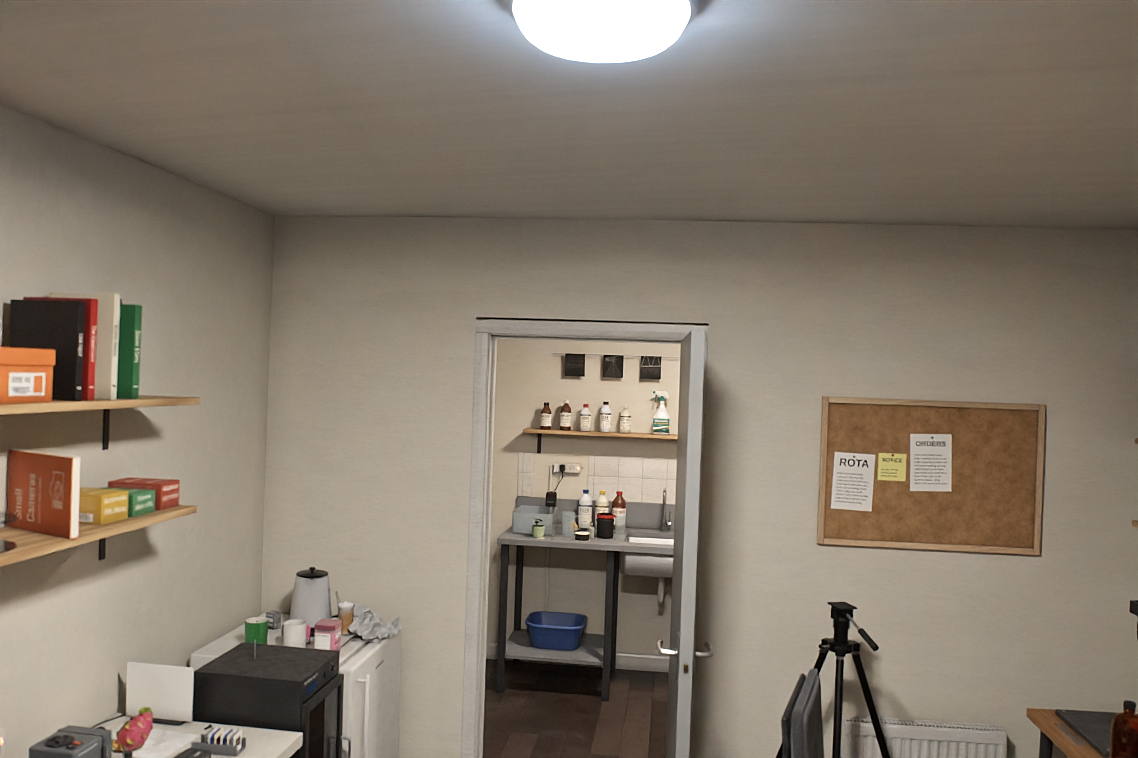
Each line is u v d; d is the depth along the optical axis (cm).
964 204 285.6
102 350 220.9
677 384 553.4
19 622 219.8
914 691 323.2
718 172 255.7
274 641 313.7
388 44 163.4
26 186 217.5
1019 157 225.0
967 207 290.1
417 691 346.0
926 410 322.4
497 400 567.2
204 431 307.2
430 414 346.6
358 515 349.7
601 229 339.2
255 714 257.1
